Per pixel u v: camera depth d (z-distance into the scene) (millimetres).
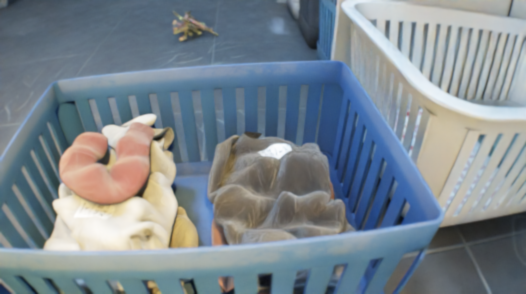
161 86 538
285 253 282
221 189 479
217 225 479
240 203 476
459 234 545
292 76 555
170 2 1680
